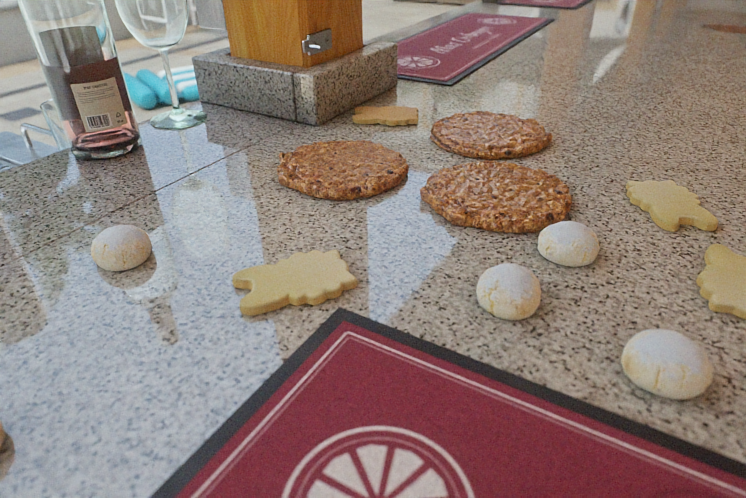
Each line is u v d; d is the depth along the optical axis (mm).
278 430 267
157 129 649
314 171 514
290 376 298
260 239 430
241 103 698
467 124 621
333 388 290
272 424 270
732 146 581
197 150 590
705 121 648
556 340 326
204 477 245
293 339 329
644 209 460
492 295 339
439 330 335
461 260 401
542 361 311
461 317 345
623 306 352
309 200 486
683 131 621
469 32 1102
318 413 276
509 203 453
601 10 1335
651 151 572
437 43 1017
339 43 697
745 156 558
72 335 335
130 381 302
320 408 278
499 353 317
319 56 668
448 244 420
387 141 606
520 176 498
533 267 392
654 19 1223
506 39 1040
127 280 384
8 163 801
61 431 273
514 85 788
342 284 367
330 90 650
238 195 496
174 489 242
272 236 433
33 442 268
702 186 500
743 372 302
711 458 252
